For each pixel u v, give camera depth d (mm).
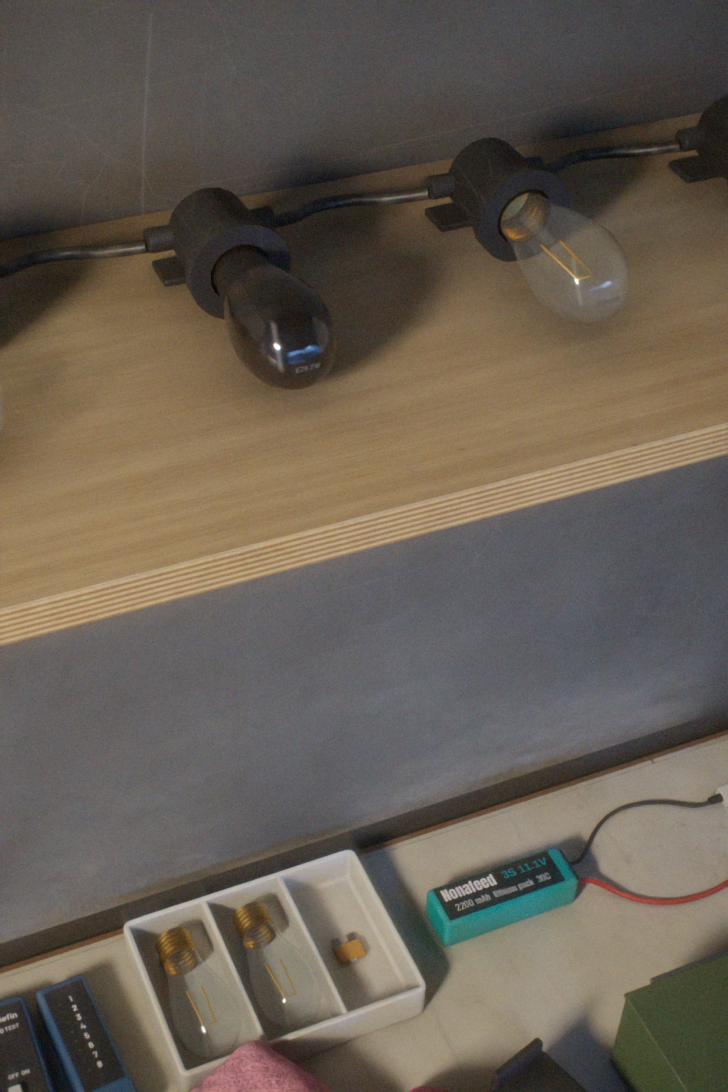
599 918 1135
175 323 714
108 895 1106
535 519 1043
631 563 1112
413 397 677
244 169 794
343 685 1069
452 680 1112
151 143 765
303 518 615
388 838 1199
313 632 1024
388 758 1138
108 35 723
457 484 633
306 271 750
